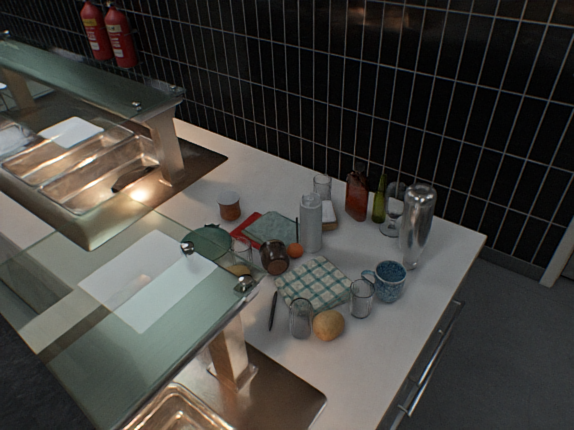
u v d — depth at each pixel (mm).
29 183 1759
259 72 2818
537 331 2159
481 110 2074
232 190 1670
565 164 1975
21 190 1729
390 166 2586
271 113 2957
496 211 2319
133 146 2021
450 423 1839
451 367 2034
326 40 2383
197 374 1082
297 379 1059
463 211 2447
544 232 2217
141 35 3364
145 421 1024
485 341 2130
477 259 2546
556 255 2231
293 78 2672
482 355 2074
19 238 1513
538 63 1820
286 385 1048
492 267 2494
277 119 2954
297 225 1363
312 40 2438
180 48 3166
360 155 2681
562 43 1731
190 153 1883
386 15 2103
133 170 1944
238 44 2796
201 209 1589
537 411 1861
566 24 1689
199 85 3265
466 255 1353
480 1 1826
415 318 1183
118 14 3232
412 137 2386
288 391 1037
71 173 1822
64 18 3915
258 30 2634
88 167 1876
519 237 2321
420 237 1189
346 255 1377
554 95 1849
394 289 1175
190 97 3414
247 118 3136
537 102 1905
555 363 2025
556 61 1777
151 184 1719
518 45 1829
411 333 1147
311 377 1066
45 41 4374
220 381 1064
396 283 1156
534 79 1862
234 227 1505
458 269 1310
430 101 2208
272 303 1235
